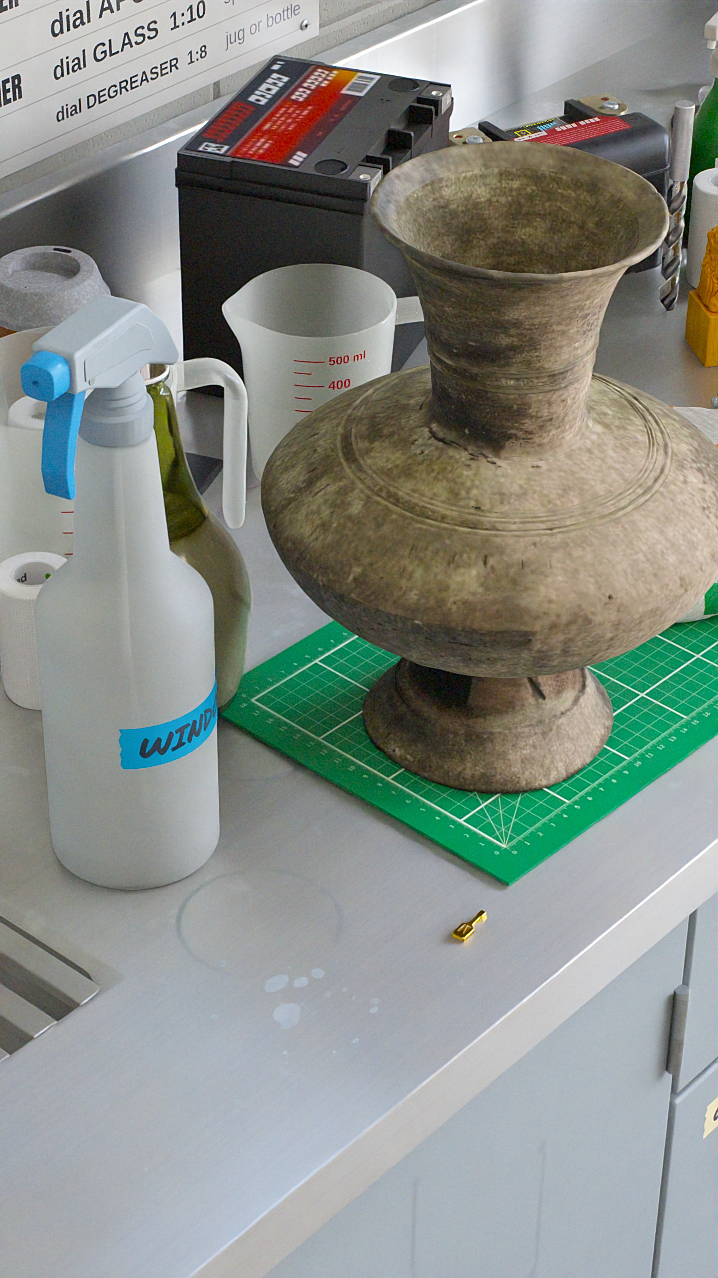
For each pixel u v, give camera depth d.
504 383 1.285
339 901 1.329
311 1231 1.201
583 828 1.372
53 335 1.167
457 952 1.300
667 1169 1.535
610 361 1.774
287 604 1.540
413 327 1.766
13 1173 1.179
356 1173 1.211
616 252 1.293
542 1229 1.431
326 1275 1.260
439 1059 1.239
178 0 1.792
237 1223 1.156
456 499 1.296
